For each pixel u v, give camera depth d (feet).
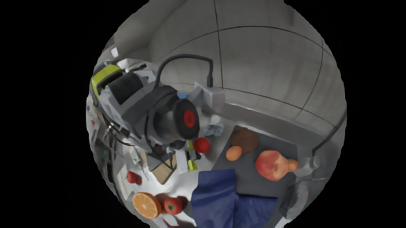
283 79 0.462
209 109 1.250
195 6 0.269
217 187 0.453
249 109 0.803
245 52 0.503
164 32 0.637
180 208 0.283
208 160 0.722
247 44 0.445
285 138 0.720
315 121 0.395
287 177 0.405
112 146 3.018
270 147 0.708
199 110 1.391
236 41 0.469
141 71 0.231
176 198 0.368
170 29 0.576
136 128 0.167
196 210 0.321
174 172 0.620
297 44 0.207
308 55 0.192
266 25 0.250
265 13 0.167
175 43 0.743
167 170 0.603
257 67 0.538
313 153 0.433
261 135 0.847
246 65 0.580
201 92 0.382
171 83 1.562
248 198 0.357
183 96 0.950
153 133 0.242
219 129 0.902
